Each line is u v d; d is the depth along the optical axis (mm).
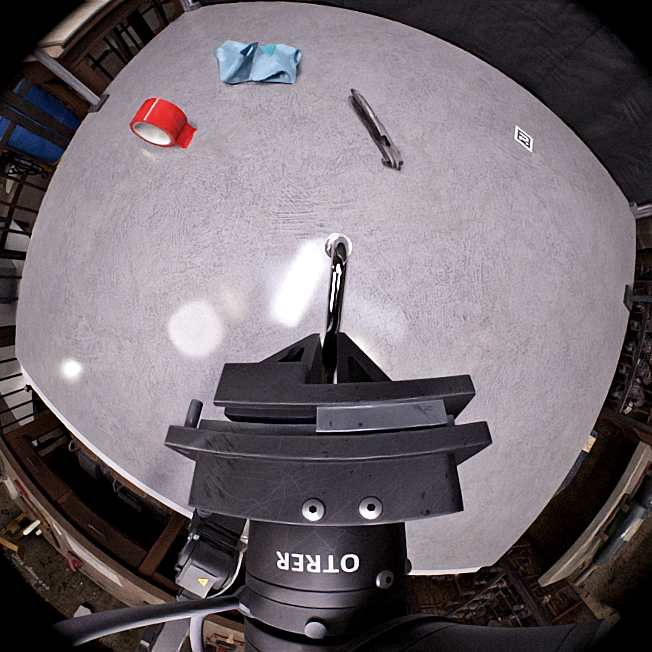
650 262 583
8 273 779
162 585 478
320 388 75
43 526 344
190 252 339
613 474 517
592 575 282
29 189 971
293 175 333
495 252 354
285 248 344
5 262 751
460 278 356
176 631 114
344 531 52
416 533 407
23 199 974
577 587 300
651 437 316
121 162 310
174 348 353
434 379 74
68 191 305
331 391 74
